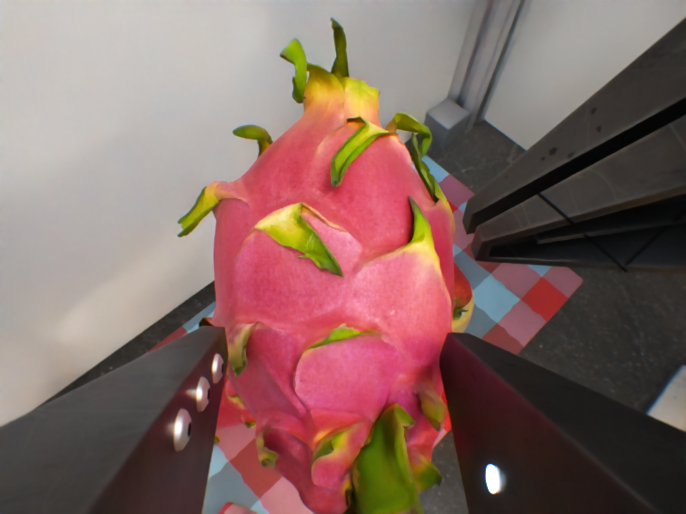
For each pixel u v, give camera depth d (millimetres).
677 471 57
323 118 150
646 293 548
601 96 131
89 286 394
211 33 316
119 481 53
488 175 616
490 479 90
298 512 424
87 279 387
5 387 404
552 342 514
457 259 554
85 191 329
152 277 445
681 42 121
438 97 614
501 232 138
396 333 120
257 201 133
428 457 123
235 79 356
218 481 432
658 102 121
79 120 291
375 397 116
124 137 322
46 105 271
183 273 476
